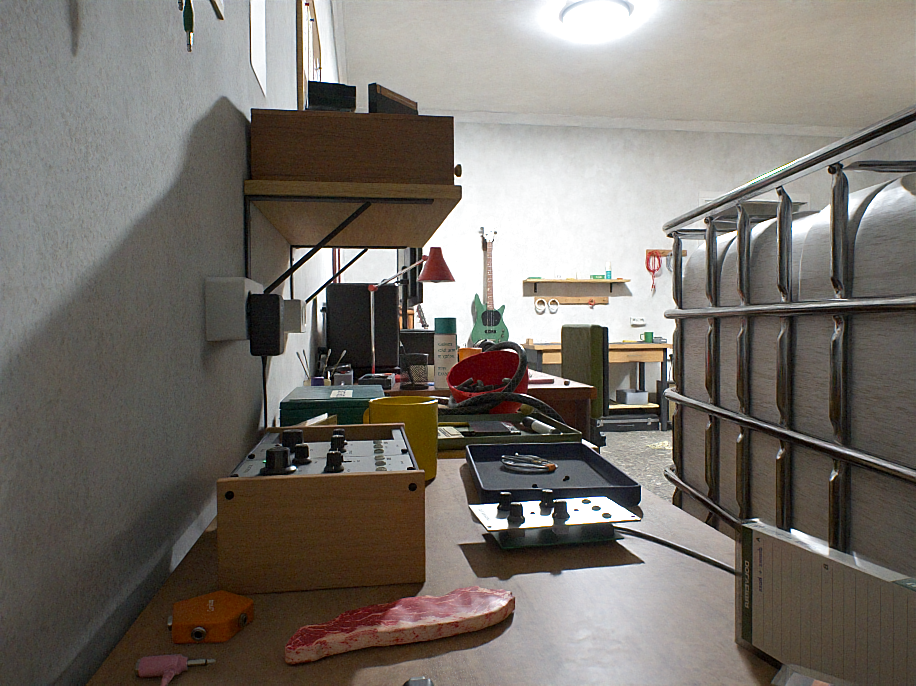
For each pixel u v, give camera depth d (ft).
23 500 1.008
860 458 2.906
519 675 1.115
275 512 1.457
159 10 1.722
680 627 1.286
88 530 1.243
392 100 3.403
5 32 0.971
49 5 1.110
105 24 1.354
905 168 3.149
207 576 1.566
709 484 4.760
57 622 1.114
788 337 3.674
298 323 4.220
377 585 1.505
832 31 13.877
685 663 1.150
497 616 1.296
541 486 2.346
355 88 3.164
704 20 13.326
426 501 2.213
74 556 1.182
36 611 1.044
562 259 19.611
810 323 3.512
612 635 1.255
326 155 3.035
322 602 1.415
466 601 1.333
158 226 1.693
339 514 1.478
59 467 1.128
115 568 1.376
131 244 1.493
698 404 4.826
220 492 1.438
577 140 19.600
